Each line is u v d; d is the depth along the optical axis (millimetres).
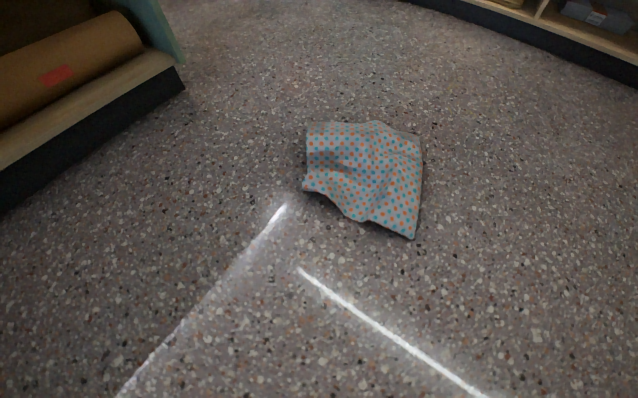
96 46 429
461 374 284
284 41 762
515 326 315
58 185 437
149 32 501
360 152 422
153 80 528
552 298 335
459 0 914
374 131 435
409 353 301
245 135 514
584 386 267
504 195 443
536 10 792
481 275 359
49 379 262
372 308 335
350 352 303
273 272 361
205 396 267
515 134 543
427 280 356
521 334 308
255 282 352
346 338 313
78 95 439
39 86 381
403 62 700
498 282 352
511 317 322
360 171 426
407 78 650
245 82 626
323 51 723
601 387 265
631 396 257
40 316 304
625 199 444
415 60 712
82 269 347
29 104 383
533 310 326
